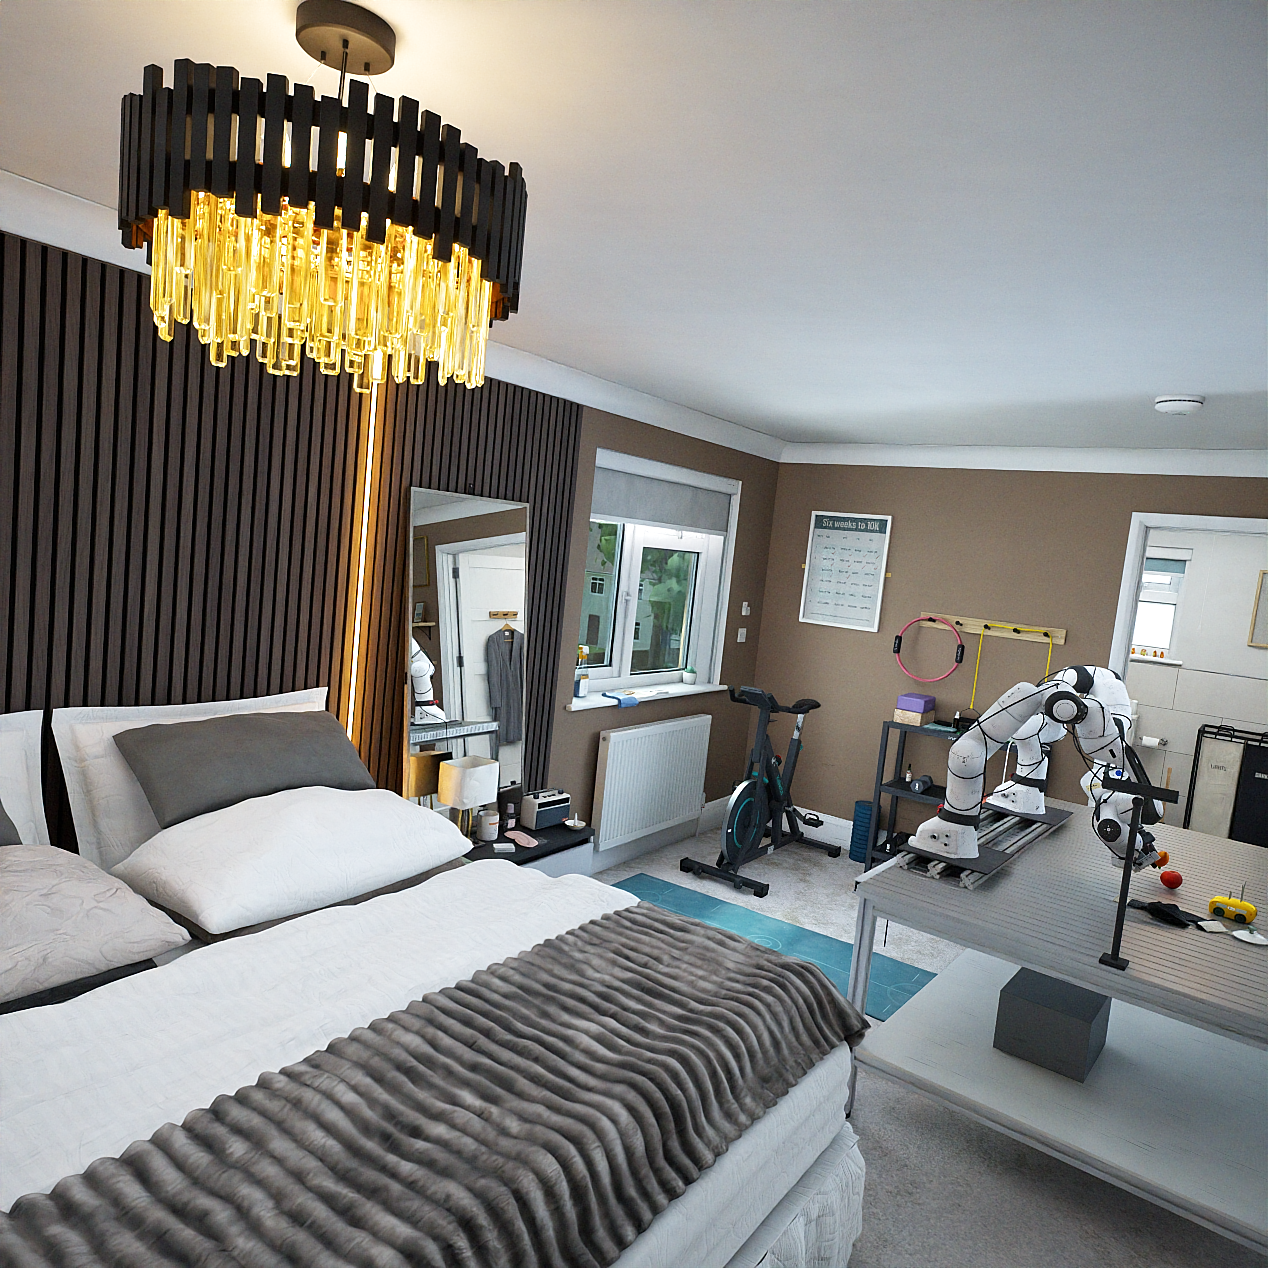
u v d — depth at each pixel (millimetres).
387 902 2329
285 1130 1446
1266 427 3754
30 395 2391
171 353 2670
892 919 2764
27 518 2422
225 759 2569
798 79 1403
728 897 4595
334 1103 1519
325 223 1155
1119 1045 3037
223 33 1454
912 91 1407
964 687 5175
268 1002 1853
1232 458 4414
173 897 2224
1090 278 2165
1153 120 1429
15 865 1980
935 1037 2954
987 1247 2397
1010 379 3309
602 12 1281
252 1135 1427
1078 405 3660
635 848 5023
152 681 2754
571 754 4472
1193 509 4539
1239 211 1728
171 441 2692
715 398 4332
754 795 4944
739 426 5137
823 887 4878
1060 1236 2469
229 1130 1429
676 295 2646
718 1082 1744
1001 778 5071
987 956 3628
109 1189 1289
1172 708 6687
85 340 2477
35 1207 1238
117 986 1818
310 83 1586
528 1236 1324
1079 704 2876
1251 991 2360
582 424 4201
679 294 2632
